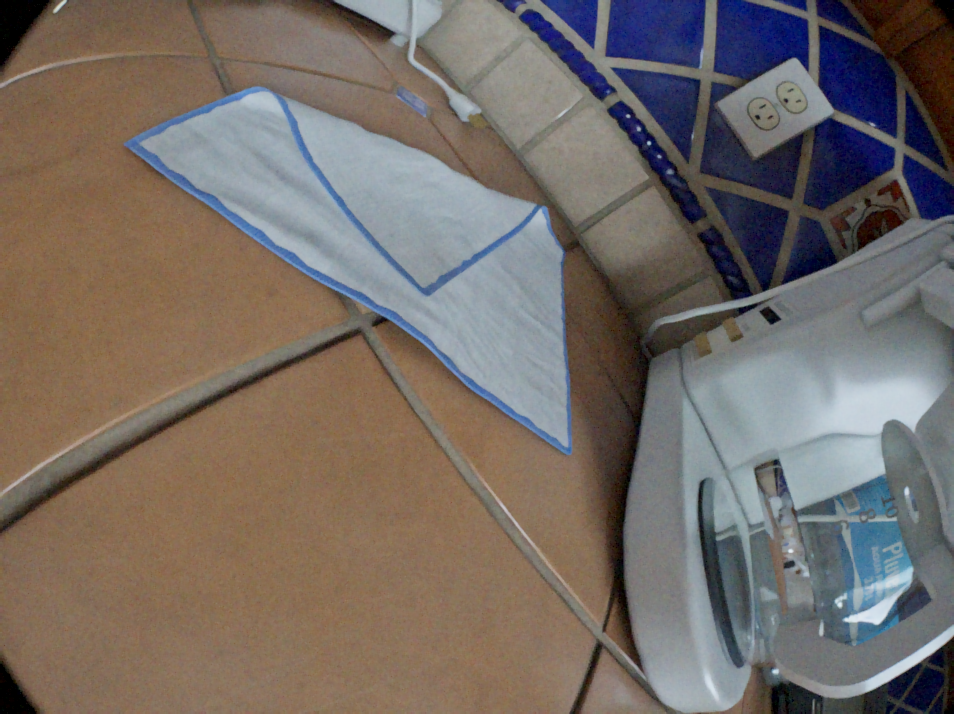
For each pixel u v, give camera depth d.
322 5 0.220
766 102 0.230
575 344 0.241
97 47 0.051
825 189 0.241
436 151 0.224
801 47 0.187
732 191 0.292
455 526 0.109
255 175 0.104
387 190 0.154
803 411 0.224
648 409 0.264
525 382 0.171
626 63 0.282
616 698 0.117
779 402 0.232
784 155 0.250
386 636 0.076
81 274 0.052
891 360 0.174
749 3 0.189
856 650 0.065
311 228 0.116
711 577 0.143
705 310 0.249
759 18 0.194
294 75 0.145
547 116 0.340
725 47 0.228
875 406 0.191
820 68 0.188
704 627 0.122
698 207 0.309
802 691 0.279
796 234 0.275
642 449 0.221
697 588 0.131
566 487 0.162
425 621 0.085
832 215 0.248
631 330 0.377
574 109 0.327
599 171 0.343
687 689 0.116
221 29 0.113
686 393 0.268
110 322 0.057
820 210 0.253
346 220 0.130
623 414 0.252
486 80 0.348
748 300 0.221
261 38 0.136
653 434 0.228
